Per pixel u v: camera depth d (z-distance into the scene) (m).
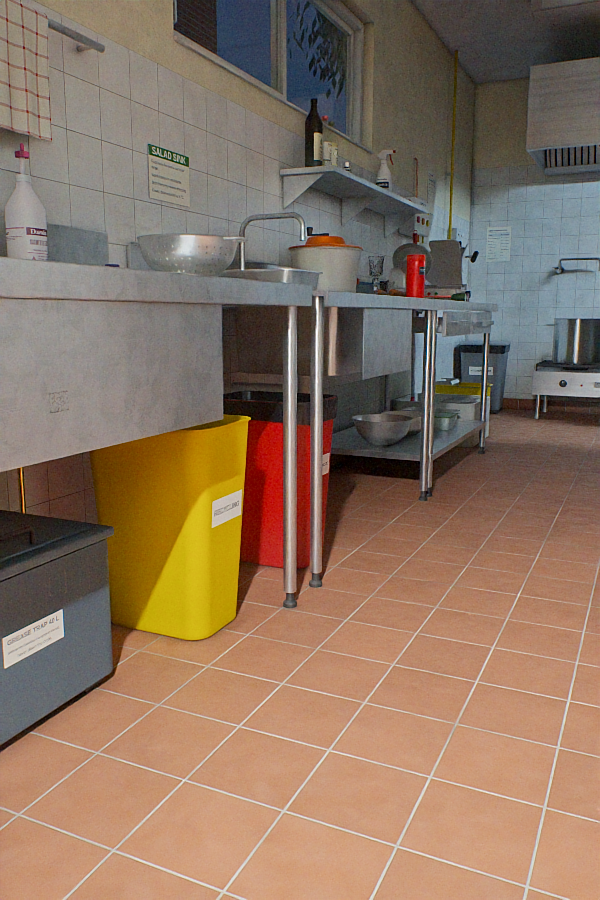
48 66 1.929
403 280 4.237
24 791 1.323
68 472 2.232
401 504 3.338
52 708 1.546
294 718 1.564
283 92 3.432
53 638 1.532
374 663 1.811
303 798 1.305
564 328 6.006
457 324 3.578
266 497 2.455
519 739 1.487
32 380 1.154
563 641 1.935
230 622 2.052
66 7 2.084
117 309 1.323
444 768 1.392
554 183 6.310
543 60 5.853
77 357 1.240
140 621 1.988
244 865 1.145
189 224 2.706
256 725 1.537
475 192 6.593
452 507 3.287
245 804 1.288
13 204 1.834
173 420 1.506
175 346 1.493
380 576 2.416
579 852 1.174
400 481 3.802
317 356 2.196
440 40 5.403
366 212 4.315
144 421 1.419
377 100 4.339
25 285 1.105
